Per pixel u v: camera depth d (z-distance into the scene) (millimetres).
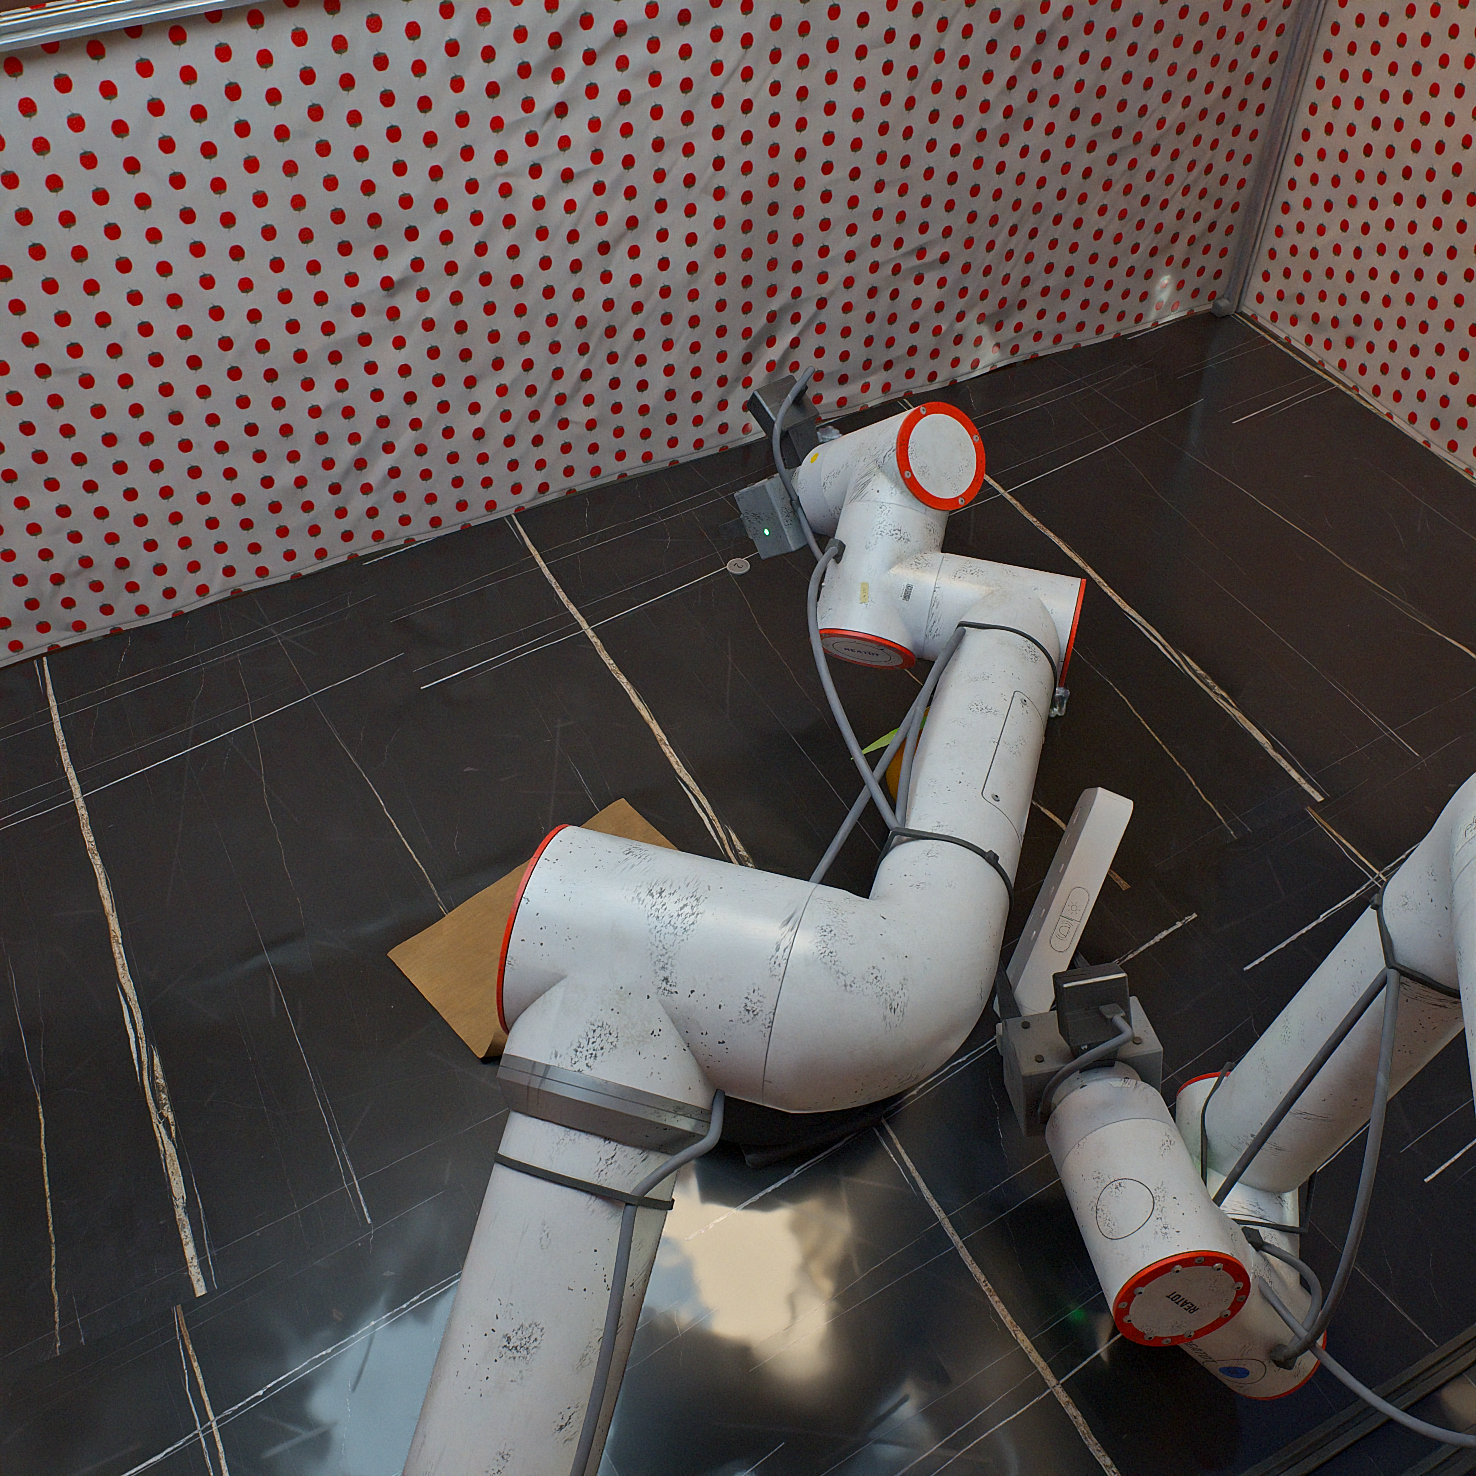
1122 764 1302
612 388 1515
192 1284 967
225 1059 1091
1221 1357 811
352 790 1282
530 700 1360
